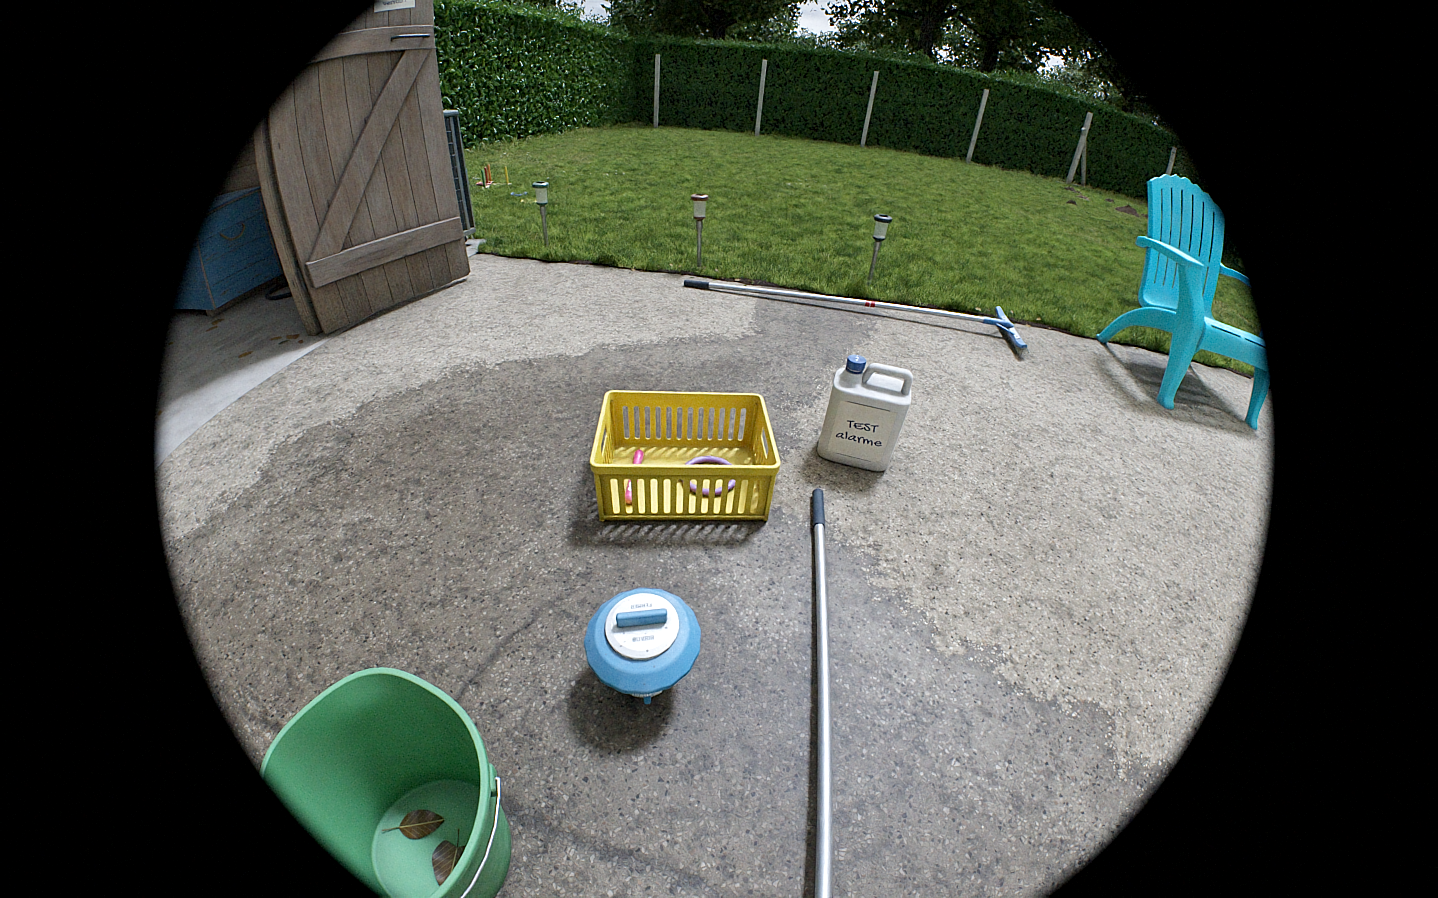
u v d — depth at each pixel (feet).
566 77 28.052
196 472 3.597
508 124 23.621
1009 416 5.131
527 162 18.312
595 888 1.842
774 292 7.370
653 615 2.311
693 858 1.971
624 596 2.526
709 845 2.017
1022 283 9.058
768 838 2.052
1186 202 6.079
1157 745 2.324
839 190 16.324
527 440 4.273
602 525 3.532
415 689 1.726
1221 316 9.618
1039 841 1.998
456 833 1.929
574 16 28.167
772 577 3.256
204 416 4.200
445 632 2.760
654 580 3.177
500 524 3.473
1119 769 2.247
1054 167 36.193
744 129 39.453
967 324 7.205
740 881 1.905
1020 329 7.259
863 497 3.950
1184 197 6.071
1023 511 3.923
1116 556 3.549
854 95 36.345
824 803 2.063
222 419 4.224
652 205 12.095
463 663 2.620
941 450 4.543
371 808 1.856
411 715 1.804
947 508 3.903
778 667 2.748
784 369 5.631
